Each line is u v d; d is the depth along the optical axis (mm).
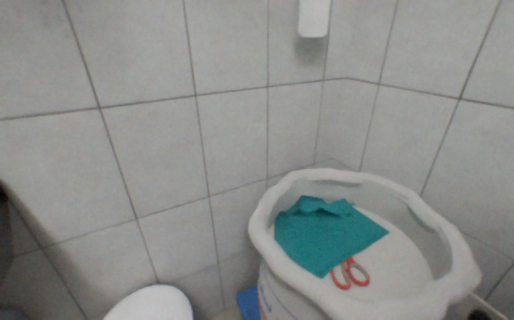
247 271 952
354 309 315
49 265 564
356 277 471
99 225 580
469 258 383
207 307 925
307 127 779
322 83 732
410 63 581
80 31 417
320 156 870
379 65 653
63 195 514
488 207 511
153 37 472
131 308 629
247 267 941
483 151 495
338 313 318
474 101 491
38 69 412
